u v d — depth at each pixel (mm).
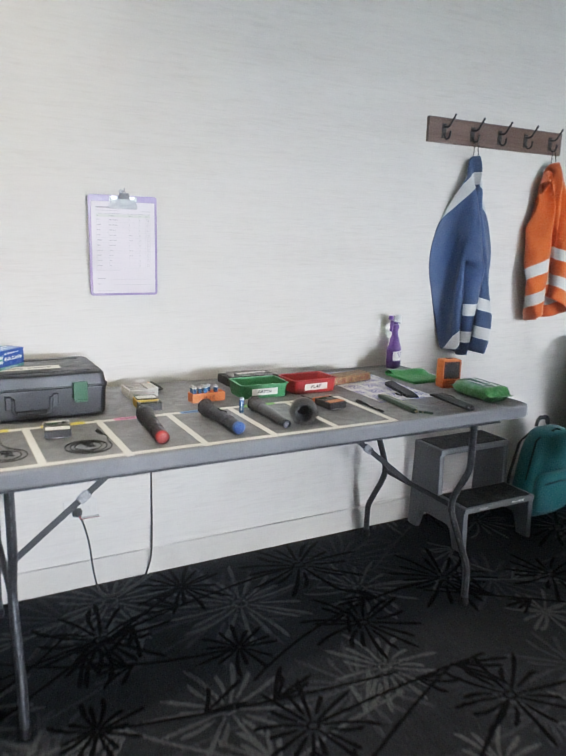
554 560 2758
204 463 1790
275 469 2744
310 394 2305
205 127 2318
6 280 2119
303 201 2554
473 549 2833
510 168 3005
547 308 3234
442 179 2840
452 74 2755
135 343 2358
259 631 2206
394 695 1919
